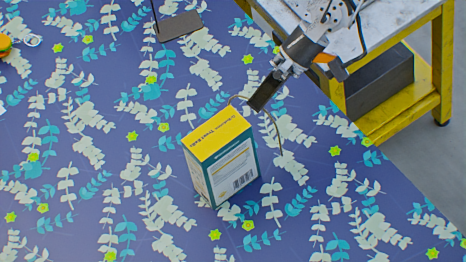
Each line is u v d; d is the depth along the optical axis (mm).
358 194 2184
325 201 2185
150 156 2276
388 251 2121
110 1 2471
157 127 2306
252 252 2152
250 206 2198
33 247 2209
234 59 2363
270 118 2139
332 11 2039
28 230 2228
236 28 2400
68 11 2471
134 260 2171
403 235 2133
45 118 2347
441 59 2832
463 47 3168
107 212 2227
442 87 2918
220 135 2100
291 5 2689
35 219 2237
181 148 2277
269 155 2246
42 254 2199
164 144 2285
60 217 2233
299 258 2135
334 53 2624
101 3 2471
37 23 2465
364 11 2670
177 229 2192
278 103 2301
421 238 2126
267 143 2260
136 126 2313
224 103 2315
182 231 2189
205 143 2096
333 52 2626
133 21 2439
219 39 2391
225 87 2333
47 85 2385
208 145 2093
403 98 2933
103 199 2242
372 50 2639
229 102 2183
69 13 2468
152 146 2286
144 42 2409
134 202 2231
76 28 2447
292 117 2282
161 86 2352
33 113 2356
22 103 2371
